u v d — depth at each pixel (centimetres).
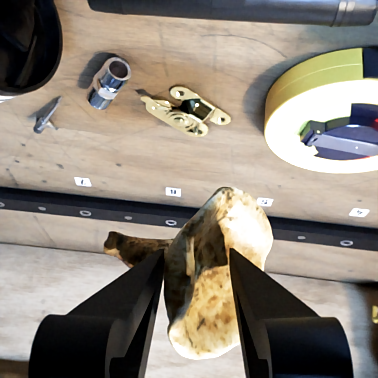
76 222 68.4
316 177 50.7
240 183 53.5
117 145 49.3
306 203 55.9
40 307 74.7
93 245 75.9
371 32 33.5
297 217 59.4
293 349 13.0
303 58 36.1
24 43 30.4
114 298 16.5
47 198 59.4
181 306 17.8
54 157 52.9
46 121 45.1
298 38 34.5
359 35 33.8
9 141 51.0
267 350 13.4
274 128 38.8
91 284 76.3
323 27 33.4
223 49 36.1
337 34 33.9
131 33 35.7
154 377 70.9
